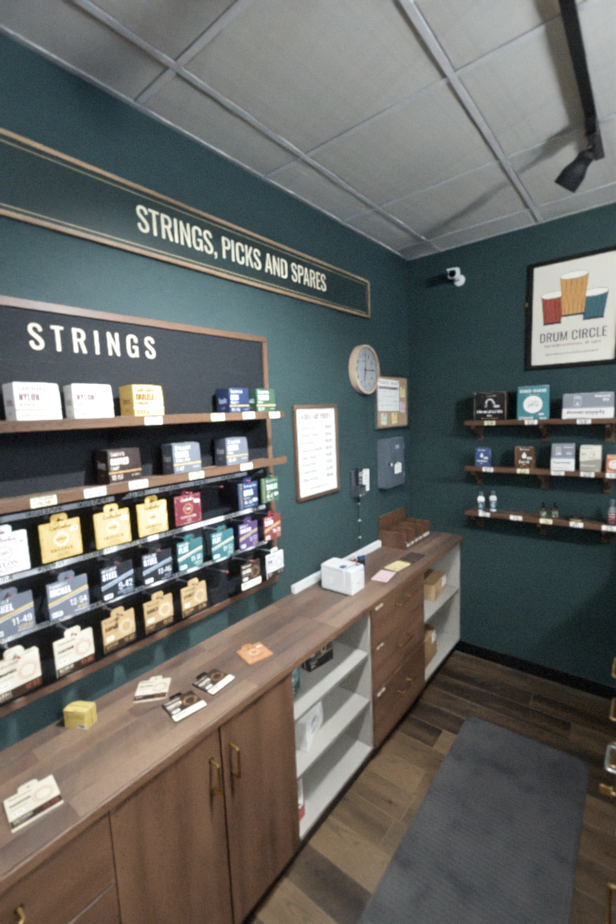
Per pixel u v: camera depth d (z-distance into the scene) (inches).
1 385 45.75
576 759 84.76
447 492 121.36
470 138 66.80
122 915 43.10
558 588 106.10
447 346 116.50
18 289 47.33
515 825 72.05
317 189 80.03
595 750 87.02
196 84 53.31
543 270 99.84
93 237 52.65
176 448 57.33
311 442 89.00
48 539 46.08
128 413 53.27
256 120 60.39
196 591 61.72
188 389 64.29
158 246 59.81
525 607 111.60
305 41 48.04
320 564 93.87
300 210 84.03
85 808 40.18
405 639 93.06
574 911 59.74
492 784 80.02
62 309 49.88
